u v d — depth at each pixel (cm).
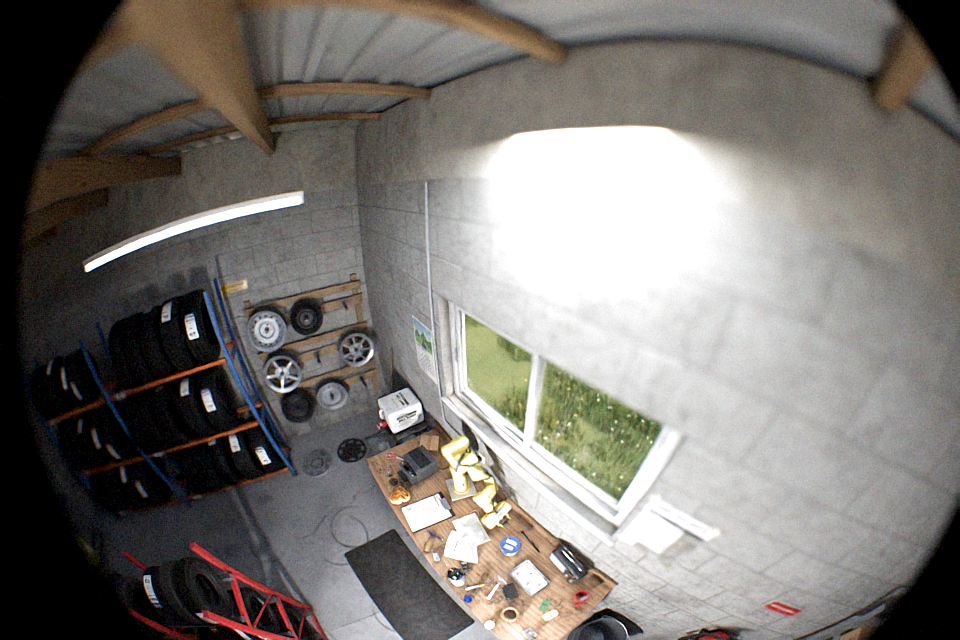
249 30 27.9
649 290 70.4
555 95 73.2
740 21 23.1
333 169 233.9
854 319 29.8
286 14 29.2
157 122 35.8
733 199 47.8
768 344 48.0
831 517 27.7
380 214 213.5
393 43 64.3
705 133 47.3
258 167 180.1
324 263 262.0
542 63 71.7
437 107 120.3
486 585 112.0
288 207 216.5
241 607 38.9
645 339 74.4
